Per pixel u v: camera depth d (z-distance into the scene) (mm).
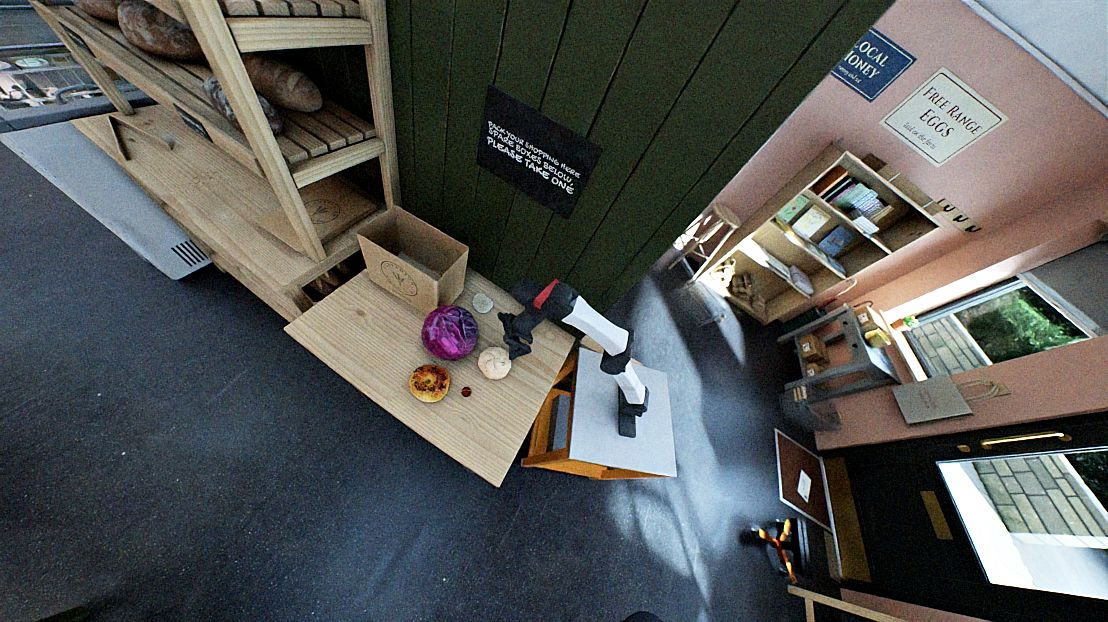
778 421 2212
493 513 1245
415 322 844
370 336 772
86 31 579
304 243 715
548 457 1016
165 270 1190
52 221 1208
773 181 2338
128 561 771
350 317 780
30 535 714
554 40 458
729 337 2618
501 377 818
